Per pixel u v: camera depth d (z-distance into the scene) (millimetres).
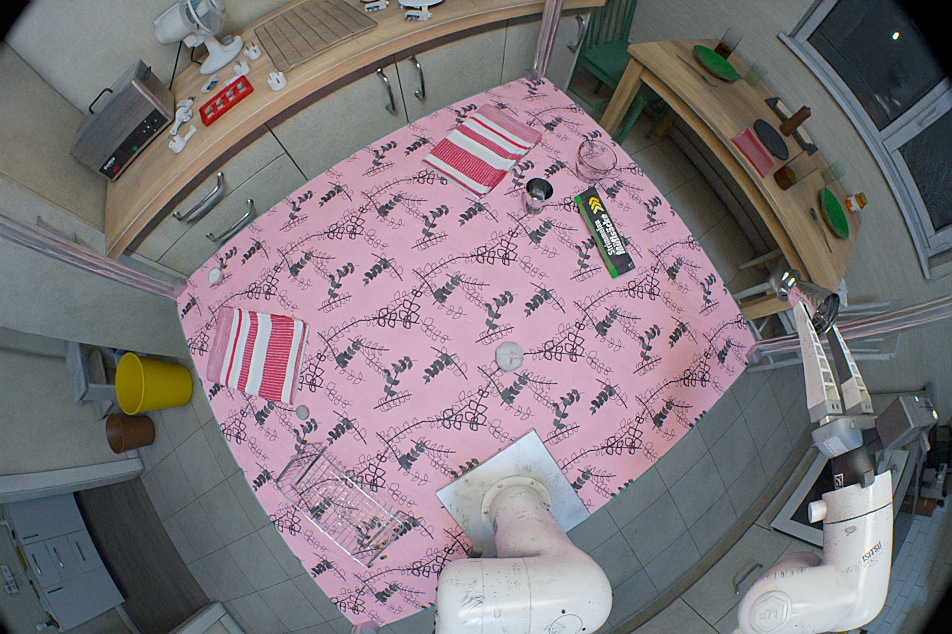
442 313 578
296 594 1138
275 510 520
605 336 571
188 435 1257
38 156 200
